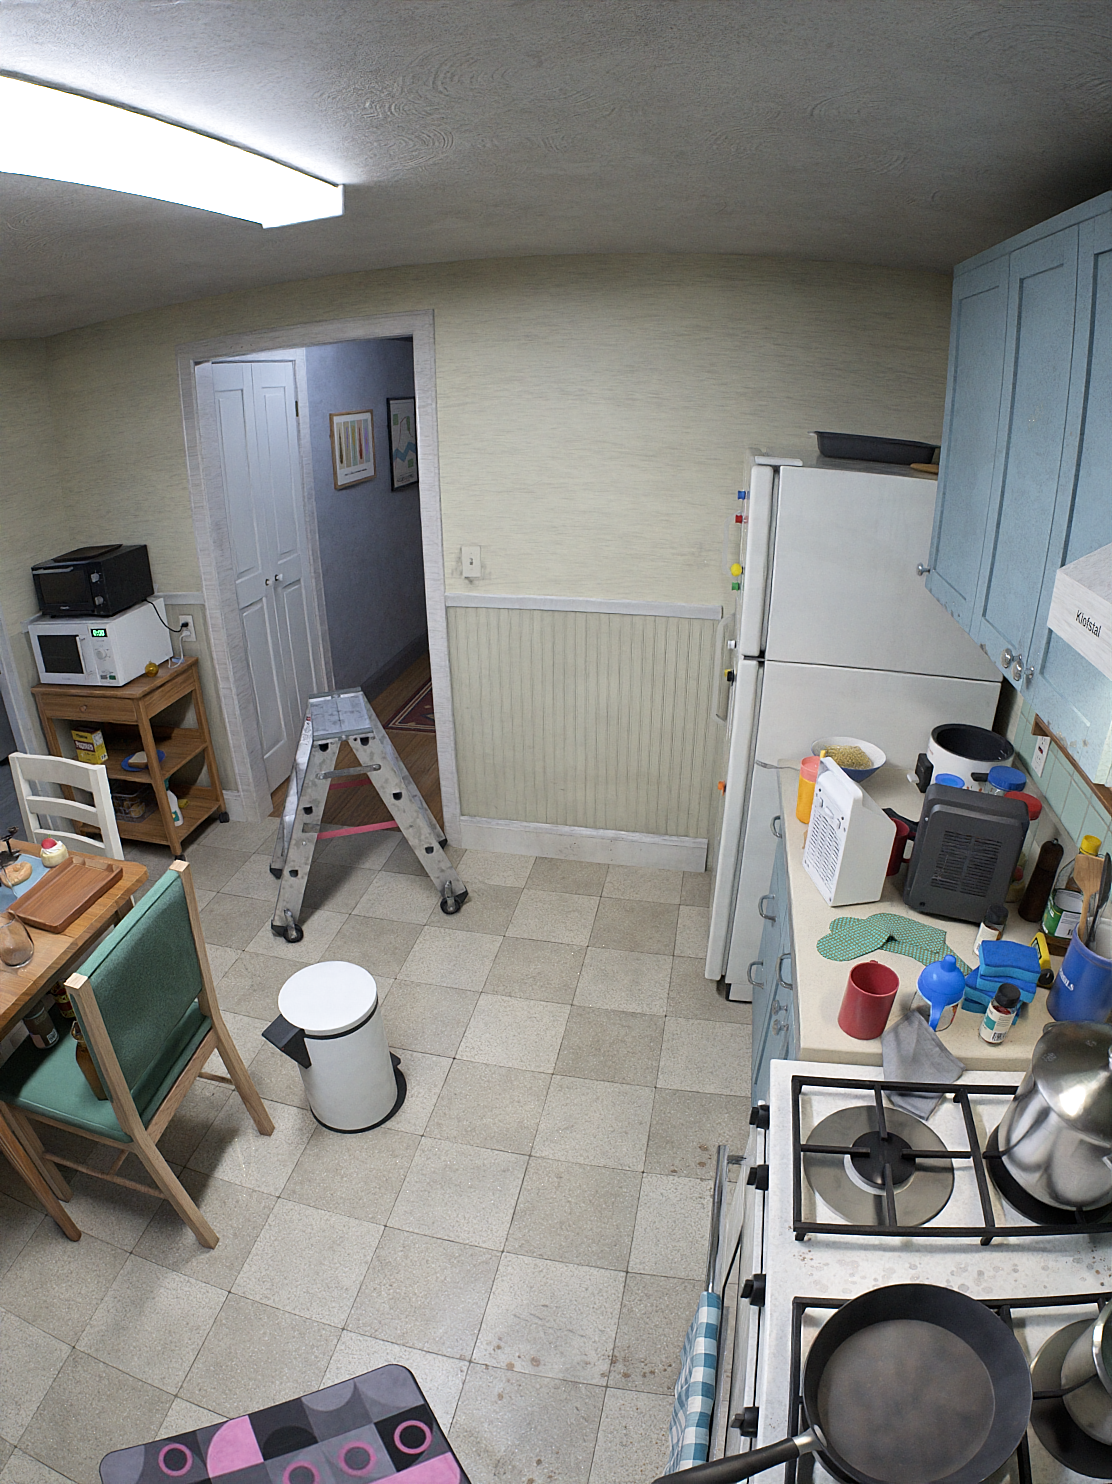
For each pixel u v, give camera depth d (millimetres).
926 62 655
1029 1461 546
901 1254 845
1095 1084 810
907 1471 565
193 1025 1742
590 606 2767
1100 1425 537
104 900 1736
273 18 574
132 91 678
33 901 1702
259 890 3056
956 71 661
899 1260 838
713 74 792
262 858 3265
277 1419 1267
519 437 2544
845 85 774
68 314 2228
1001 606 1262
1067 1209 825
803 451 2242
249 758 3392
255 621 3471
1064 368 930
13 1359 1270
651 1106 2130
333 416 3871
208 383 2706
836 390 2274
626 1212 1817
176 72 657
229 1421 1247
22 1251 1543
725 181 1325
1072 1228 802
